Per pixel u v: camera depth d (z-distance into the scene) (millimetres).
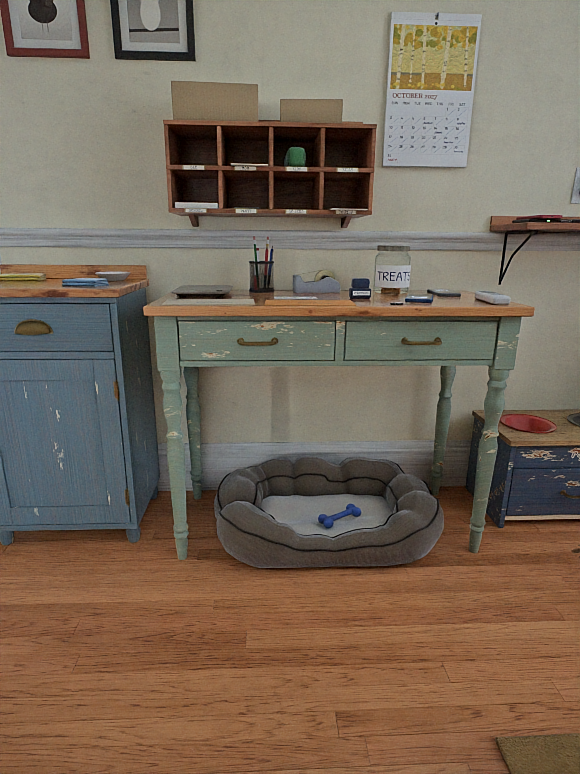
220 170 1388
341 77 1524
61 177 1569
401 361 1325
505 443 1615
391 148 1576
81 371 1367
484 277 1729
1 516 1487
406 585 1385
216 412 1830
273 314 1243
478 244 1683
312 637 1200
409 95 1535
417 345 1312
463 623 1249
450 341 1313
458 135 1574
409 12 1471
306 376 1805
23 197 1581
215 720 990
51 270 1604
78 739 950
